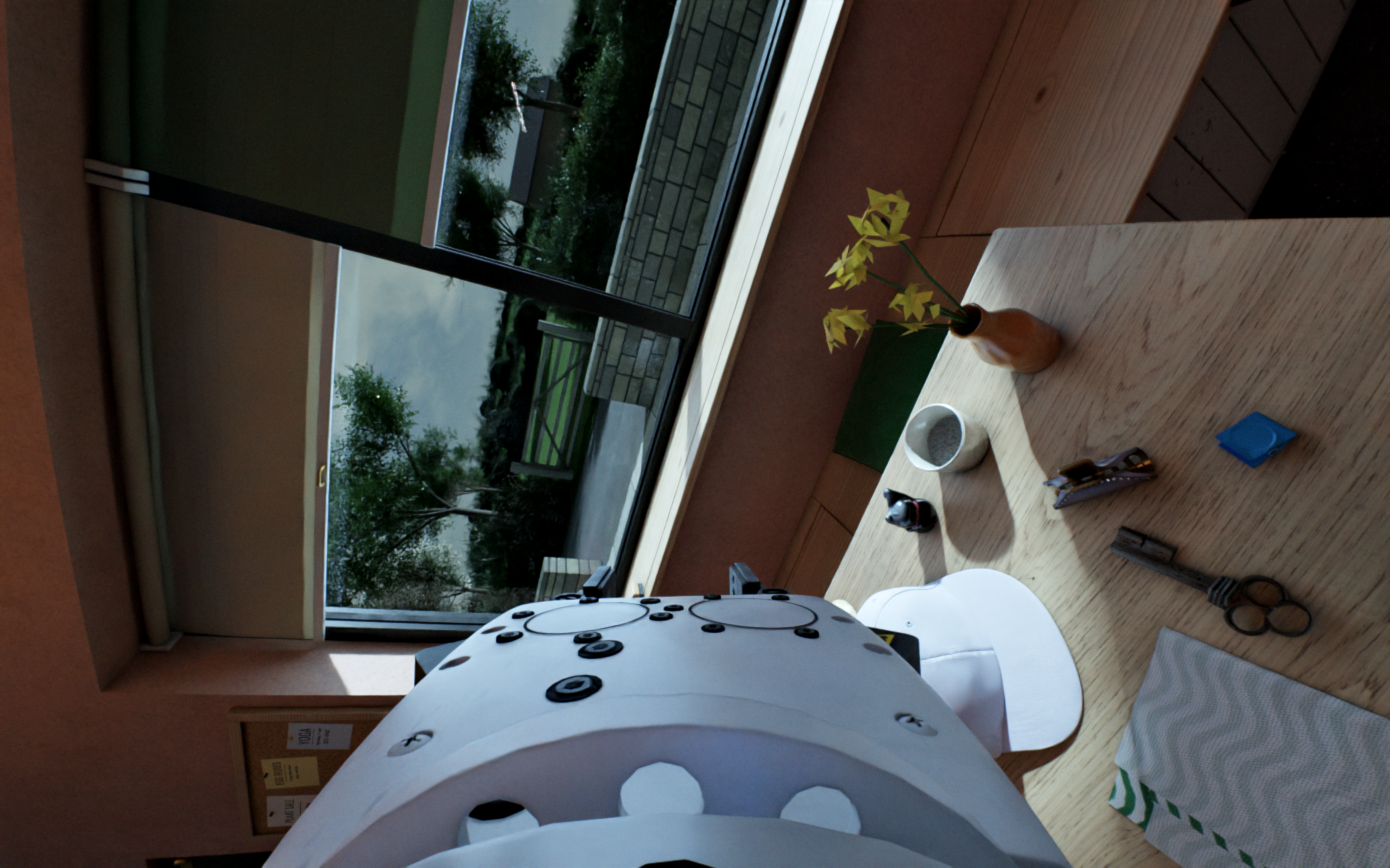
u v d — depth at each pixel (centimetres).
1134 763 35.2
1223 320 35.3
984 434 53.0
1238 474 33.0
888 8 86.3
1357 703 25.5
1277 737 28.1
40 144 62.1
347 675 114.9
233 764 105.6
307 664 114.0
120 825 105.4
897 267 109.4
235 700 101.9
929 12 88.8
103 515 86.8
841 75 88.8
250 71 74.5
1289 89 69.5
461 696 6.5
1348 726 25.3
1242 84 66.0
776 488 124.8
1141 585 37.5
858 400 105.9
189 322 85.4
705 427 105.2
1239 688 30.4
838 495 117.8
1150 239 41.1
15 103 57.4
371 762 5.1
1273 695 28.7
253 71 74.6
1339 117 71.0
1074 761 39.2
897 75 91.9
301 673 111.3
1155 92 64.6
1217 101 65.8
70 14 61.4
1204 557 34.0
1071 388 45.7
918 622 48.8
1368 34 68.1
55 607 82.8
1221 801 29.9
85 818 101.8
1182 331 37.8
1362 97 68.5
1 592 78.8
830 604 11.6
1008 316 45.3
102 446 84.0
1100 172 70.8
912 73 92.6
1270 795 27.8
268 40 73.7
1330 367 29.3
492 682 6.8
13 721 88.1
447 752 5.0
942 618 49.0
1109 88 71.1
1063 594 43.0
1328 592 27.6
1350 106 69.8
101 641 90.4
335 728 111.0
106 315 79.8
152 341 84.8
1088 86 74.4
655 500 130.1
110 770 99.1
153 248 79.6
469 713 5.9
